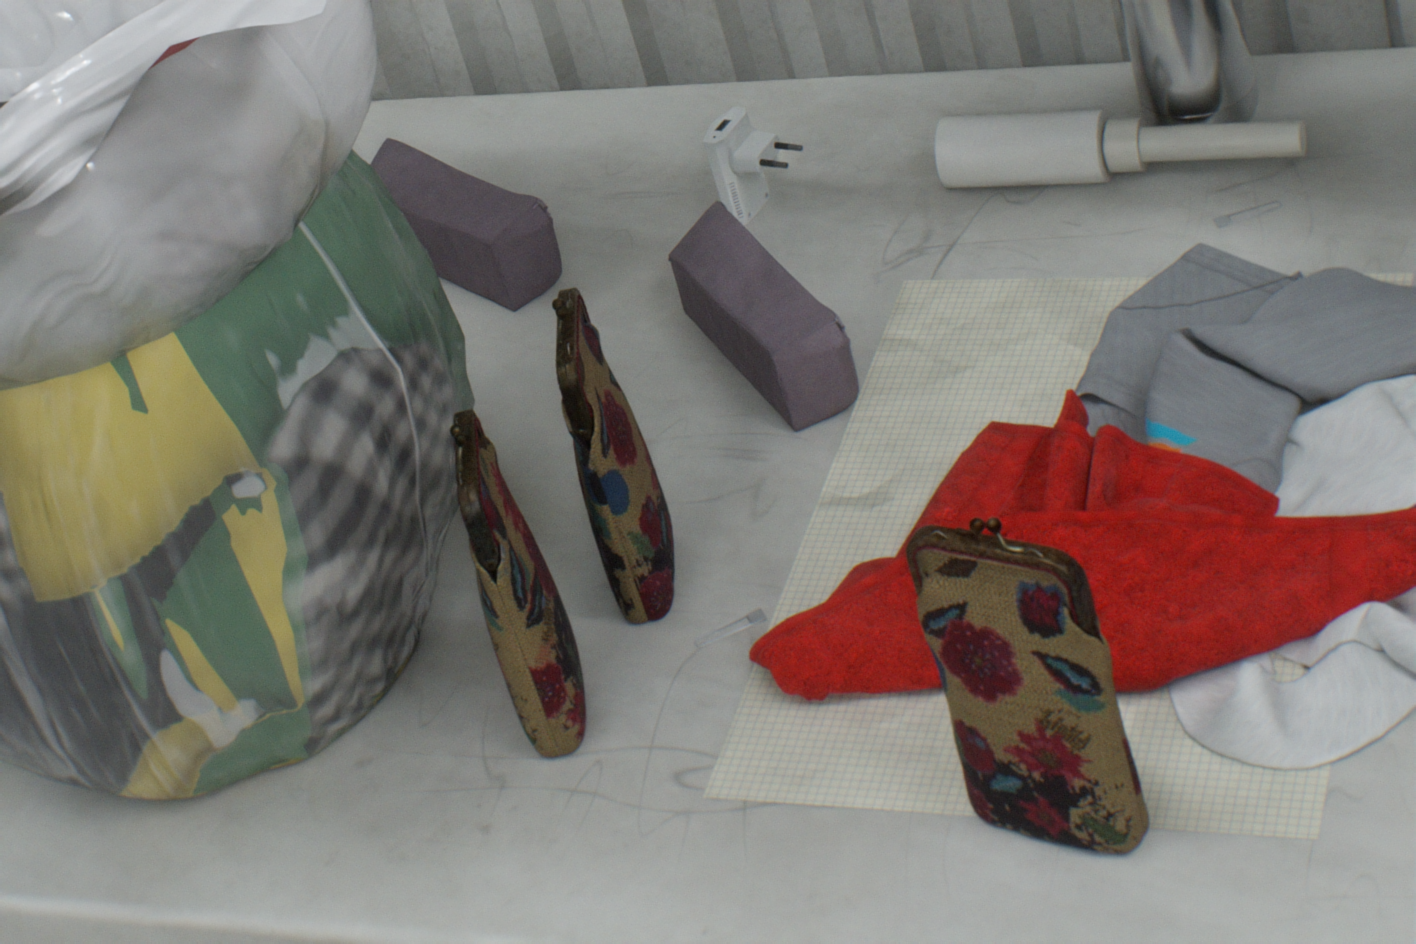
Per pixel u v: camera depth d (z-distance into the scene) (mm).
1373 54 1840
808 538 1594
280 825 1518
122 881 1515
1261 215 1730
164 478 1448
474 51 2139
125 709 1492
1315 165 1757
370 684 1564
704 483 1661
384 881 1462
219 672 1493
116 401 1432
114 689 1483
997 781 1350
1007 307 1721
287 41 1411
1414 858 1295
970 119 1823
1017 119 1808
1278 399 1540
